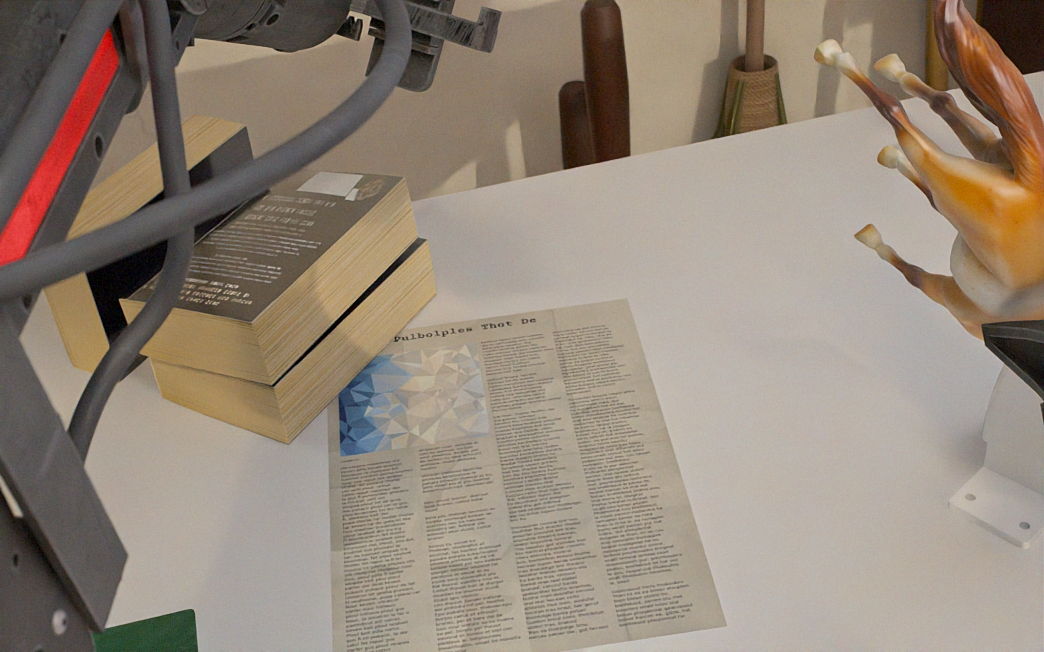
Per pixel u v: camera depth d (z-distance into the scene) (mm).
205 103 1756
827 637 751
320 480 878
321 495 867
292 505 862
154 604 809
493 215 1093
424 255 988
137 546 846
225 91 1754
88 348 963
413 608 790
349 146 1840
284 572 820
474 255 1053
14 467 269
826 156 1119
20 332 325
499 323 986
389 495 862
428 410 920
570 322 980
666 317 976
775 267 1011
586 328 973
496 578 802
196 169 982
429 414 917
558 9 1799
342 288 915
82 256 262
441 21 574
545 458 876
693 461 864
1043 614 751
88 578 310
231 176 291
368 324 948
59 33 350
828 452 860
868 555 793
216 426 925
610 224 1070
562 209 1091
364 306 940
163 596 813
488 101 1852
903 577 779
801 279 997
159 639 787
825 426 878
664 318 975
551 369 942
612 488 851
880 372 913
